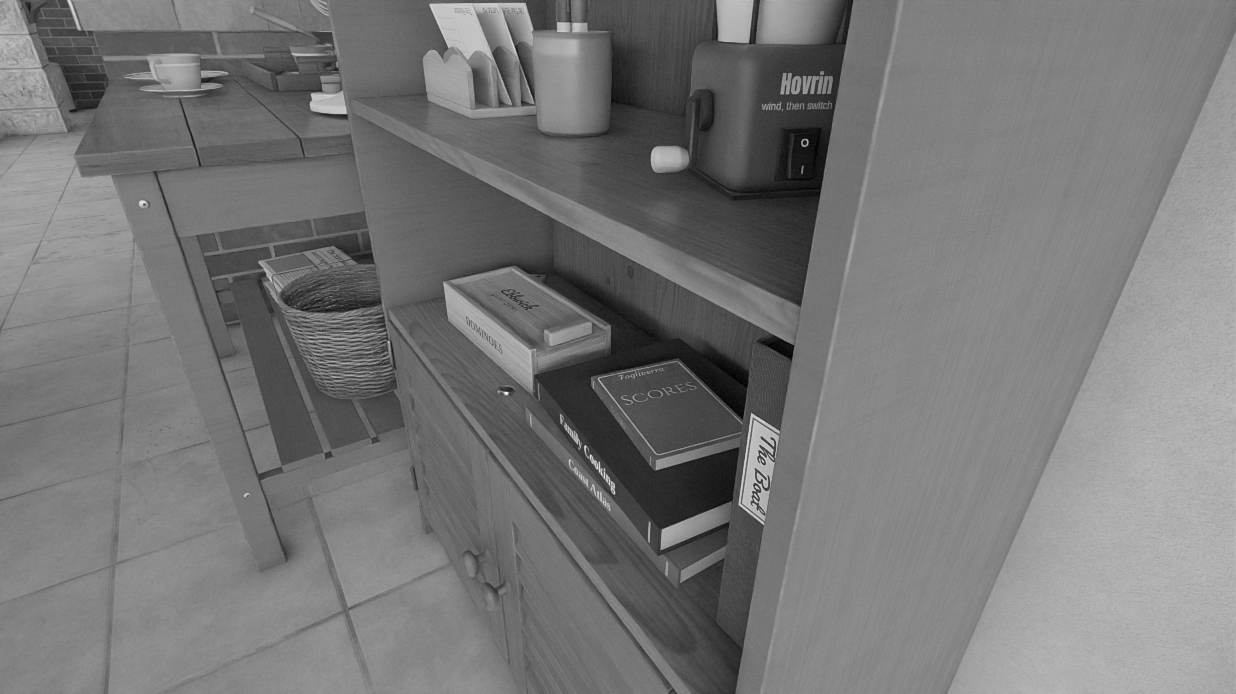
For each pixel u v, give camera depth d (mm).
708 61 390
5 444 1382
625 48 760
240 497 1005
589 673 586
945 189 233
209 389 912
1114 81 275
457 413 736
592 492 581
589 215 367
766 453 365
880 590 375
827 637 357
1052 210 293
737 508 403
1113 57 265
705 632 457
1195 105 342
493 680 913
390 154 856
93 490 1256
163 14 1546
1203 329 375
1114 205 335
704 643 449
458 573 995
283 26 1422
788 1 344
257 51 1685
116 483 1276
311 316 1086
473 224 966
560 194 393
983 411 350
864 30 191
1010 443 401
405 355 904
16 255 2415
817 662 364
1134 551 438
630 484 521
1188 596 417
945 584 449
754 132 365
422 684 906
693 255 298
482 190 952
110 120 917
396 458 1361
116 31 1518
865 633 392
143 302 2053
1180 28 291
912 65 193
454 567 1011
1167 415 401
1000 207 263
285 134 839
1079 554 470
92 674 912
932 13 189
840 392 251
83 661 929
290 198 875
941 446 336
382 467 1333
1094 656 480
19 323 1904
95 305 2026
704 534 510
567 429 616
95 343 1800
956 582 463
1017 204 271
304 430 1114
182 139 796
